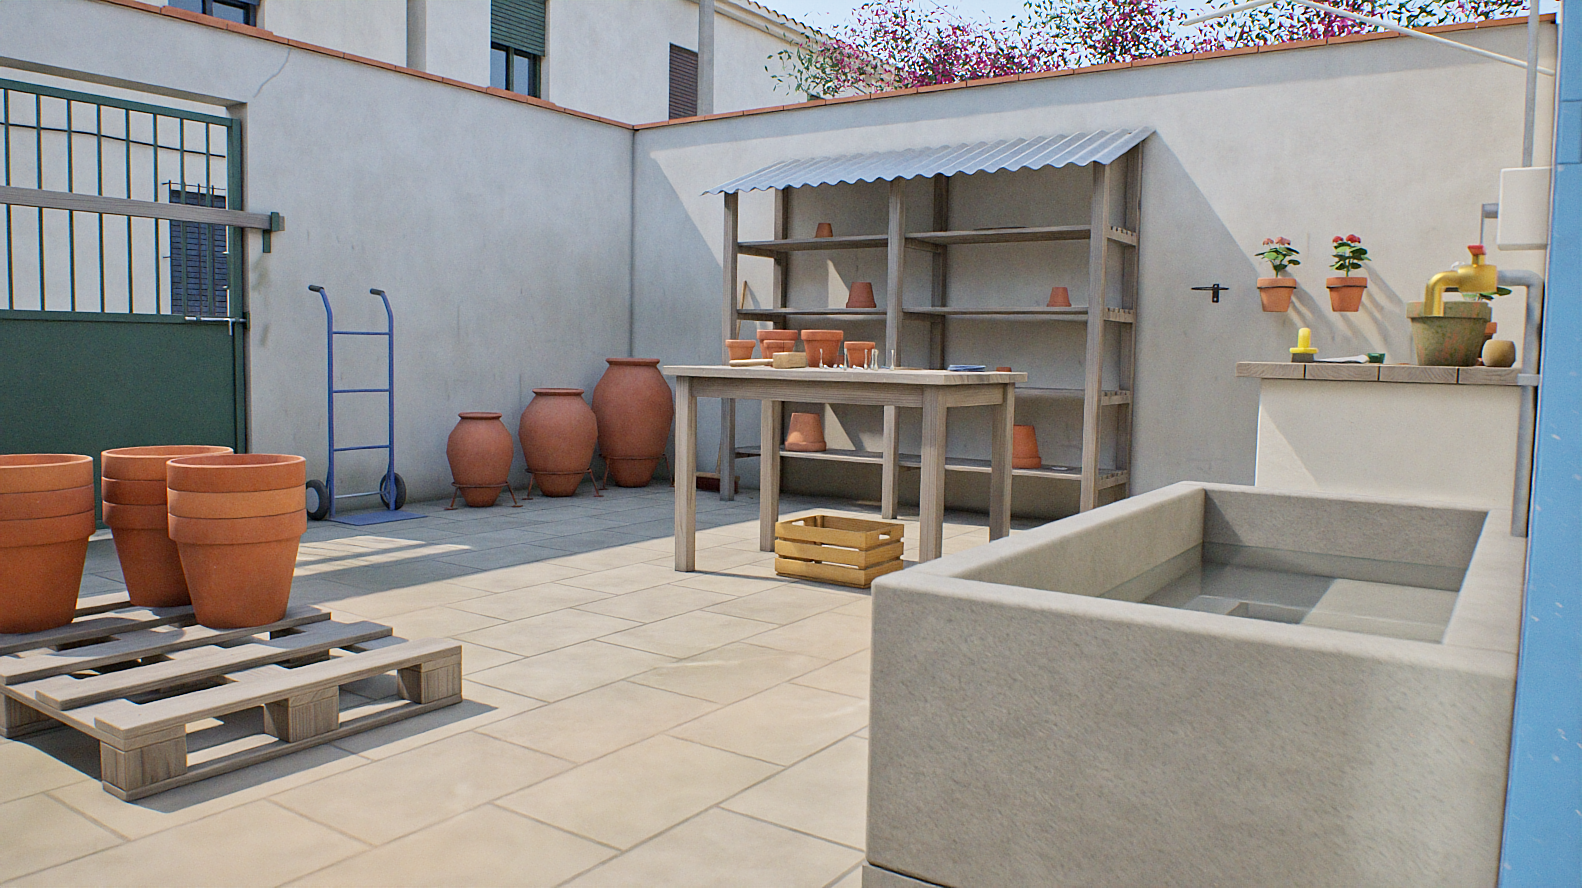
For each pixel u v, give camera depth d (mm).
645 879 1825
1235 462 5396
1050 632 1019
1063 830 1023
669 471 7071
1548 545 649
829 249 6533
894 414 5807
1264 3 4678
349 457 5811
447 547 4809
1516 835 665
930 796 1099
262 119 5295
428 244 6137
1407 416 2454
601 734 2514
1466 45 4277
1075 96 5732
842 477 6664
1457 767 839
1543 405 646
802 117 6673
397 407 6038
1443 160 4819
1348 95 5016
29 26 4434
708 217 7114
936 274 6168
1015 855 1051
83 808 2033
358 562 4436
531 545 4899
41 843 1882
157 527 2933
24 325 4542
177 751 2141
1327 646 889
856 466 6605
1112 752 993
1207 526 1992
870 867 1144
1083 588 1479
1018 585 1292
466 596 3874
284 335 5465
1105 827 1000
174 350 5068
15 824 1952
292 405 5524
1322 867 898
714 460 7201
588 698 2772
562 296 6994
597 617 3611
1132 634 976
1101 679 995
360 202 5768
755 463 7019
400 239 5985
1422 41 4833
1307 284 5165
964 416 6194
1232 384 5382
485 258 6472
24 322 4541
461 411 6398
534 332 6821
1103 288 5178
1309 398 2567
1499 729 821
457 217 6288
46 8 4481
